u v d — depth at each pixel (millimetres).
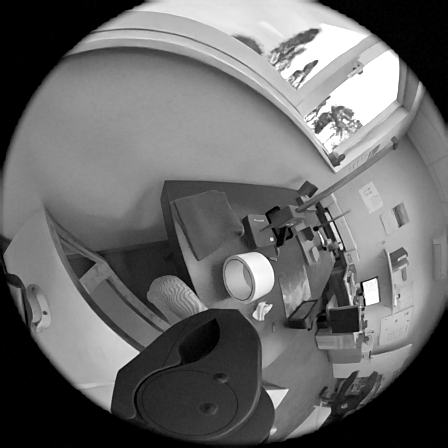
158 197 453
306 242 574
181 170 381
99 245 549
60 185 149
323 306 1815
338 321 908
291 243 522
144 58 69
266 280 228
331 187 226
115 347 102
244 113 265
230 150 381
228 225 360
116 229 503
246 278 330
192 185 378
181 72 126
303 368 902
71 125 79
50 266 81
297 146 462
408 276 607
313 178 913
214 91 188
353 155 805
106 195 302
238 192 480
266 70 206
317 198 254
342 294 1494
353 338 782
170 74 121
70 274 124
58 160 103
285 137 393
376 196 1181
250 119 288
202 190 391
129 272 752
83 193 233
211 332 78
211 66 124
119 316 419
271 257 396
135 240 723
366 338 814
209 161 395
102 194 288
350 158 837
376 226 1216
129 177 301
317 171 801
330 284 1830
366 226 1357
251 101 234
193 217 314
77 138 112
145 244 851
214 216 357
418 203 547
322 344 1168
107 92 86
